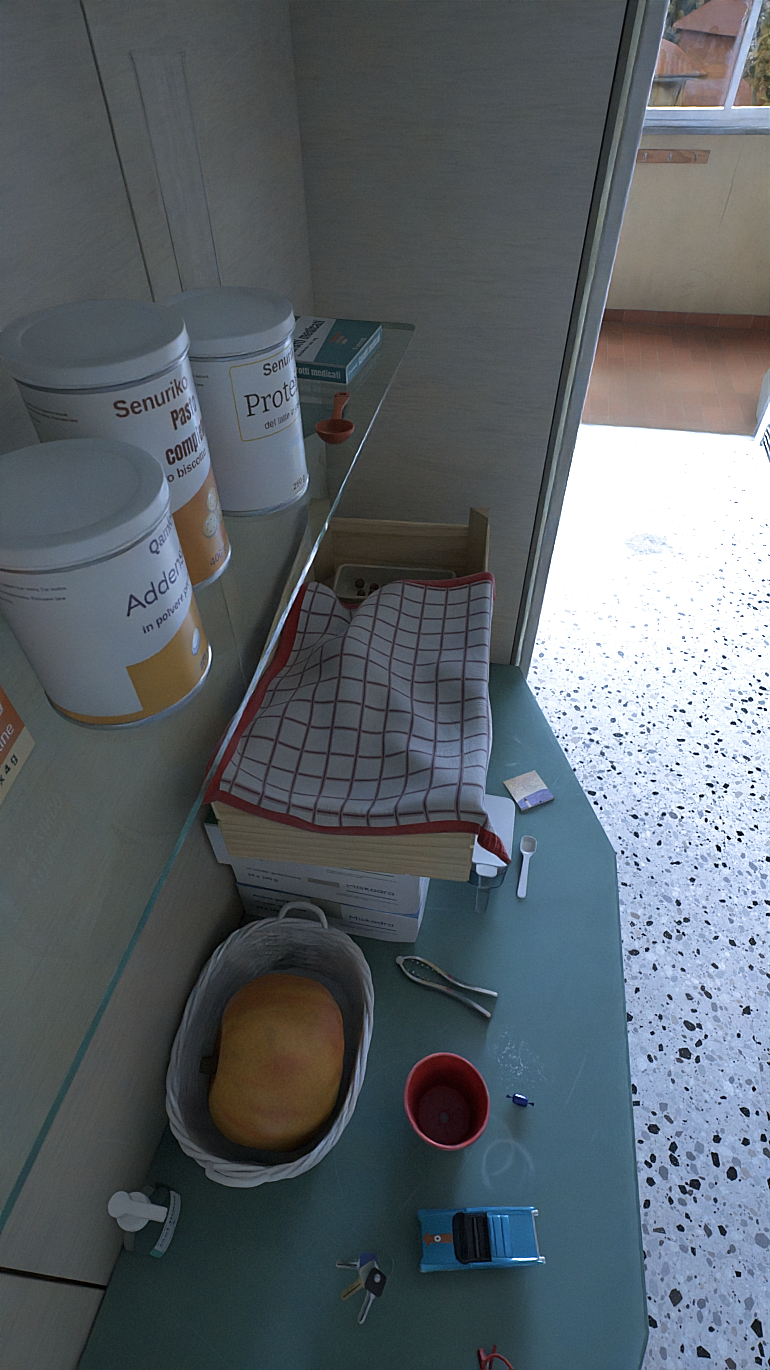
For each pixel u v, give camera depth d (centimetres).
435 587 104.9
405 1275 83.8
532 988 105.9
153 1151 92.4
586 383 108.1
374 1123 94.2
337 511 134.1
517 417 113.7
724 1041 164.7
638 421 374.6
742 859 196.7
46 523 31.0
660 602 272.9
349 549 120.1
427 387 113.2
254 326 45.0
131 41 55.6
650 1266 137.7
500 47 82.9
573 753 222.9
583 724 231.1
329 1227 86.9
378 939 111.4
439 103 87.6
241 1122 80.8
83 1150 73.4
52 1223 69.5
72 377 35.2
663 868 195.0
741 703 236.5
